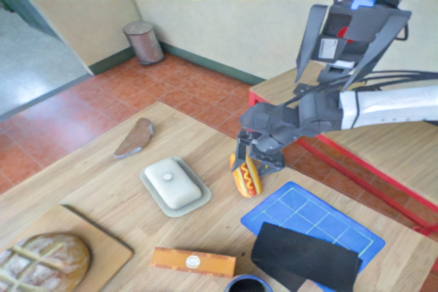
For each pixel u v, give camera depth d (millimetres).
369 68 356
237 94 1855
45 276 405
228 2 1416
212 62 1989
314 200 544
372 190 1166
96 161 662
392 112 354
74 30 1792
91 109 1873
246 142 541
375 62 338
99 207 576
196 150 659
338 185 1330
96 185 614
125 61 2254
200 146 667
